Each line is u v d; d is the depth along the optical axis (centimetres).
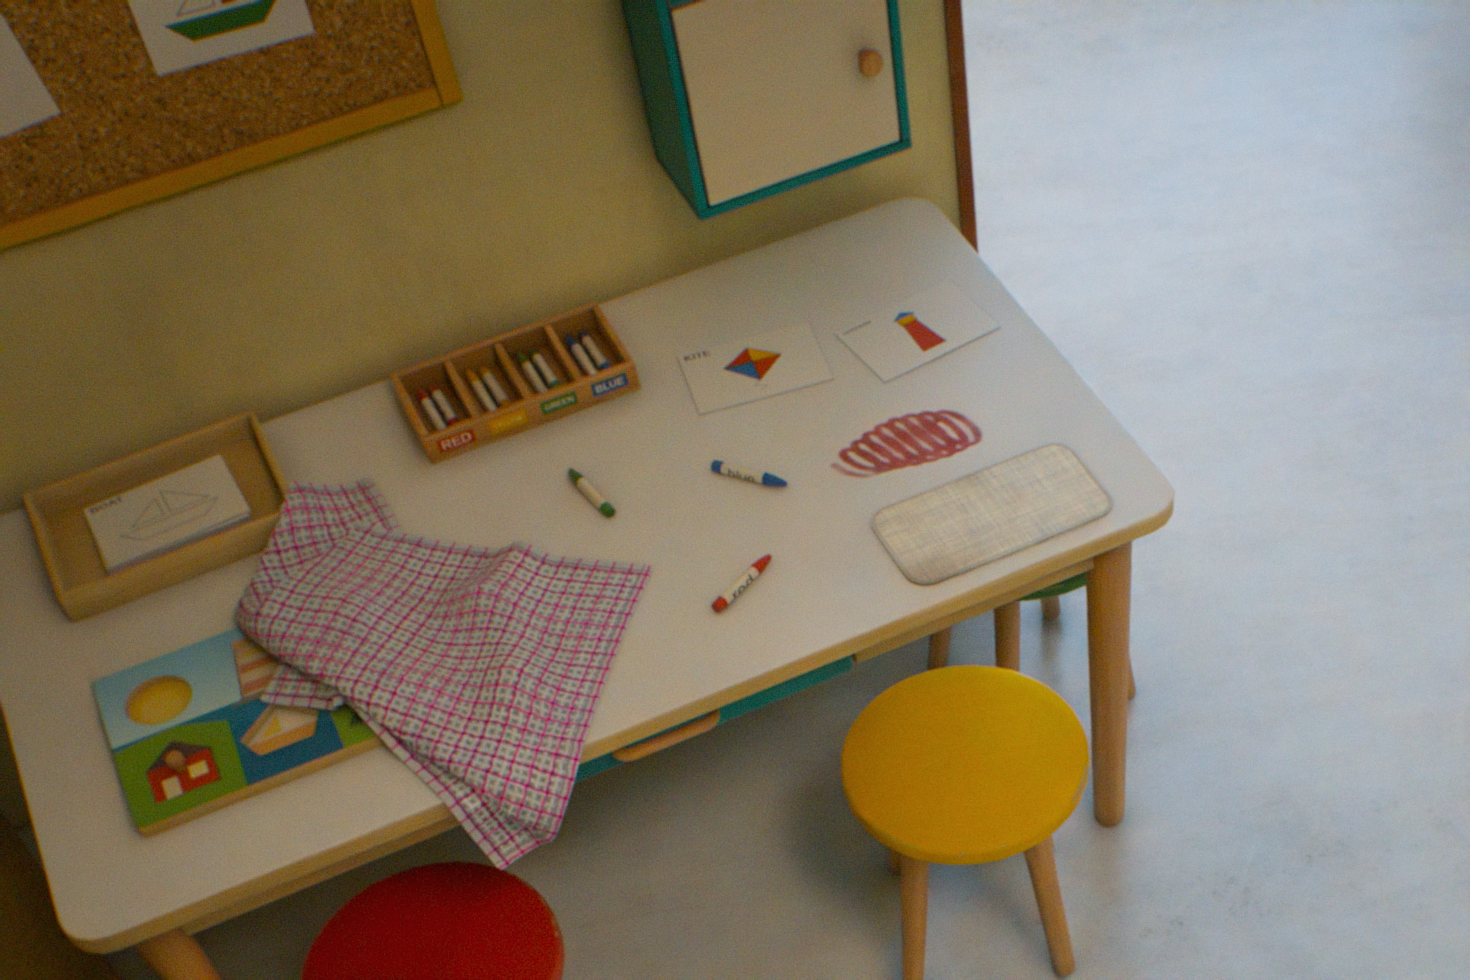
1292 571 255.6
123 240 185.6
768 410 200.4
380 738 176.3
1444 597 250.9
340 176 190.5
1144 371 280.9
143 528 193.6
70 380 193.6
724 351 206.1
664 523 191.6
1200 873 228.1
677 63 184.0
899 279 211.4
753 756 243.5
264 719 179.0
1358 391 275.1
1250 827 231.5
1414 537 257.6
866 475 193.6
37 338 188.9
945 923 226.5
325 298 199.4
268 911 234.6
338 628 180.0
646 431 199.8
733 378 203.4
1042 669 248.6
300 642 179.2
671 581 186.8
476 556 190.4
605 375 200.4
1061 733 202.6
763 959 225.4
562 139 198.2
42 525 193.7
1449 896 223.7
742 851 234.8
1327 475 265.6
